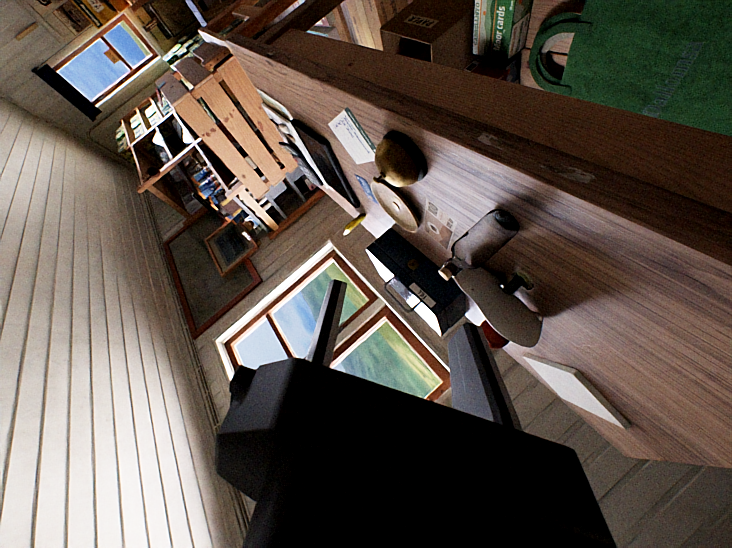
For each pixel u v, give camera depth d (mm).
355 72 590
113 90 3366
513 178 298
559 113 359
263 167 1171
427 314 732
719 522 882
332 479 74
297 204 2311
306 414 82
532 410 1169
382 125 444
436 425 88
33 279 1622
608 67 683
